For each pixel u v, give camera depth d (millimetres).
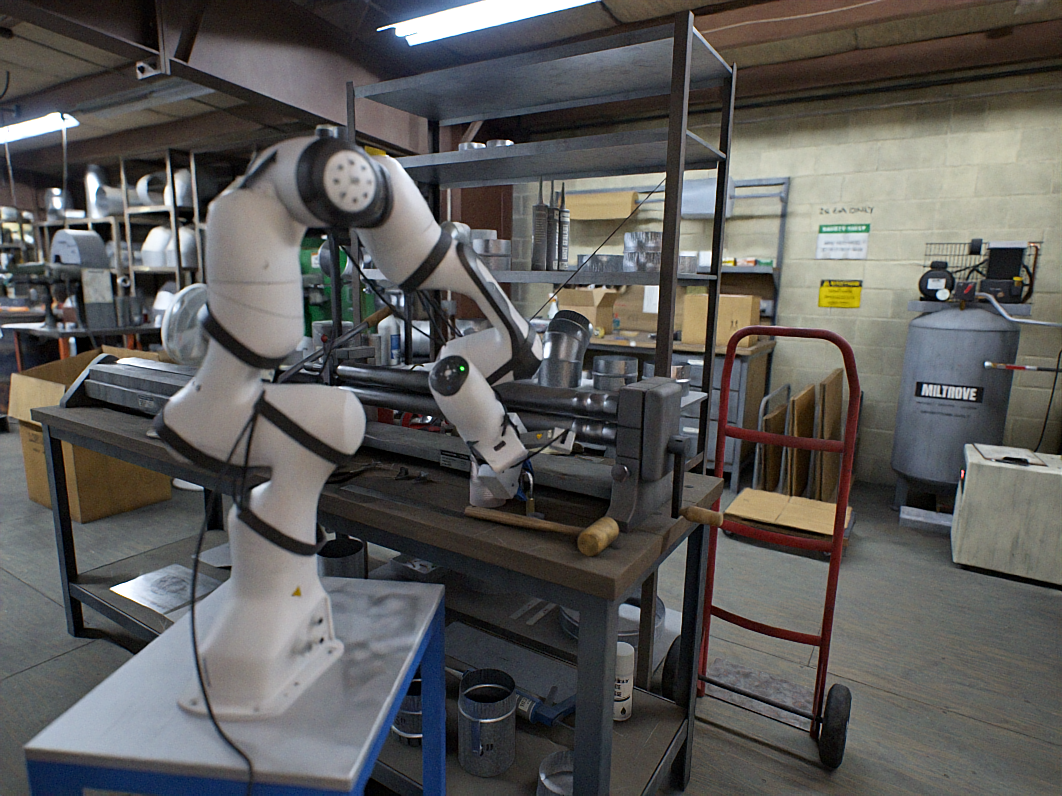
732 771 1663
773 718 1863
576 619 2169
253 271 743
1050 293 3527
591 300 4307
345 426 820
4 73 5207
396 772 1369
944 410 3332
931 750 1754
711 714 1882
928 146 3724
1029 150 3483
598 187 4876
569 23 3645
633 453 1159
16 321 5456
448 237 936
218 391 773
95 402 2161
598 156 1904
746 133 4249
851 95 3864
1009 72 3444
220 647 788
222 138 6610
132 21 2816
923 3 3011
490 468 1088
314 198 737
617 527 1097
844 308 4087
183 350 3638
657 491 1258
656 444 1130
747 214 4321
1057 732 1837
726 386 1772
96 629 2258
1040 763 1715
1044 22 3370
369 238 886
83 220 7675
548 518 1212
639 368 4914
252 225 735
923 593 2657
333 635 914
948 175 3693
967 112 3604
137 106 5166
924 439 3418
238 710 764
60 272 4941
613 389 2059
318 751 713
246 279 743
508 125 5129
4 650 2123
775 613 2469
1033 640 2318
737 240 4381
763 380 4310
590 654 1041
